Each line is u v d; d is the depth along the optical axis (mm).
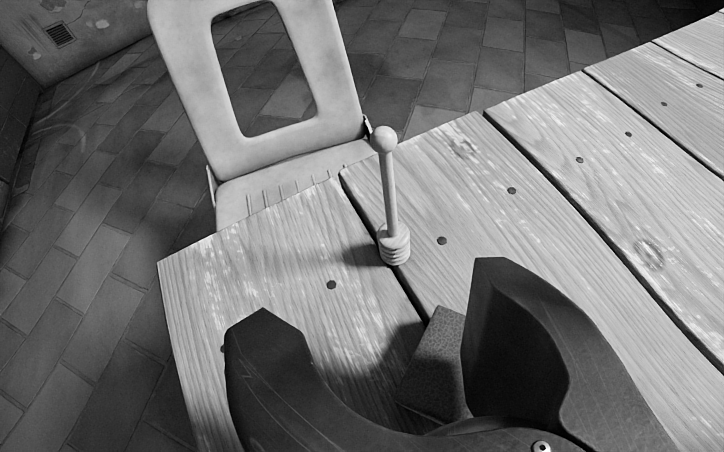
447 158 285
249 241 265
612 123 286
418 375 178
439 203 262
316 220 268
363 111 1526
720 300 190
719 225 218
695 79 309
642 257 215
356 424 72
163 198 1406
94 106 1963
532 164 280
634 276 215
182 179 1450
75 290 1208
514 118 301
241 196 773
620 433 62
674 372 173
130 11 2237
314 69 708
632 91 307
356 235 256
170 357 1029
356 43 1853
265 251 259
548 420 83
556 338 88
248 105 1665
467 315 154
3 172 1611
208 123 720
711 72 315
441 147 292
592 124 288
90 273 1244
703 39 347
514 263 131
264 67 1841
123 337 1082
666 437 60
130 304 1147
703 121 276
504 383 117
